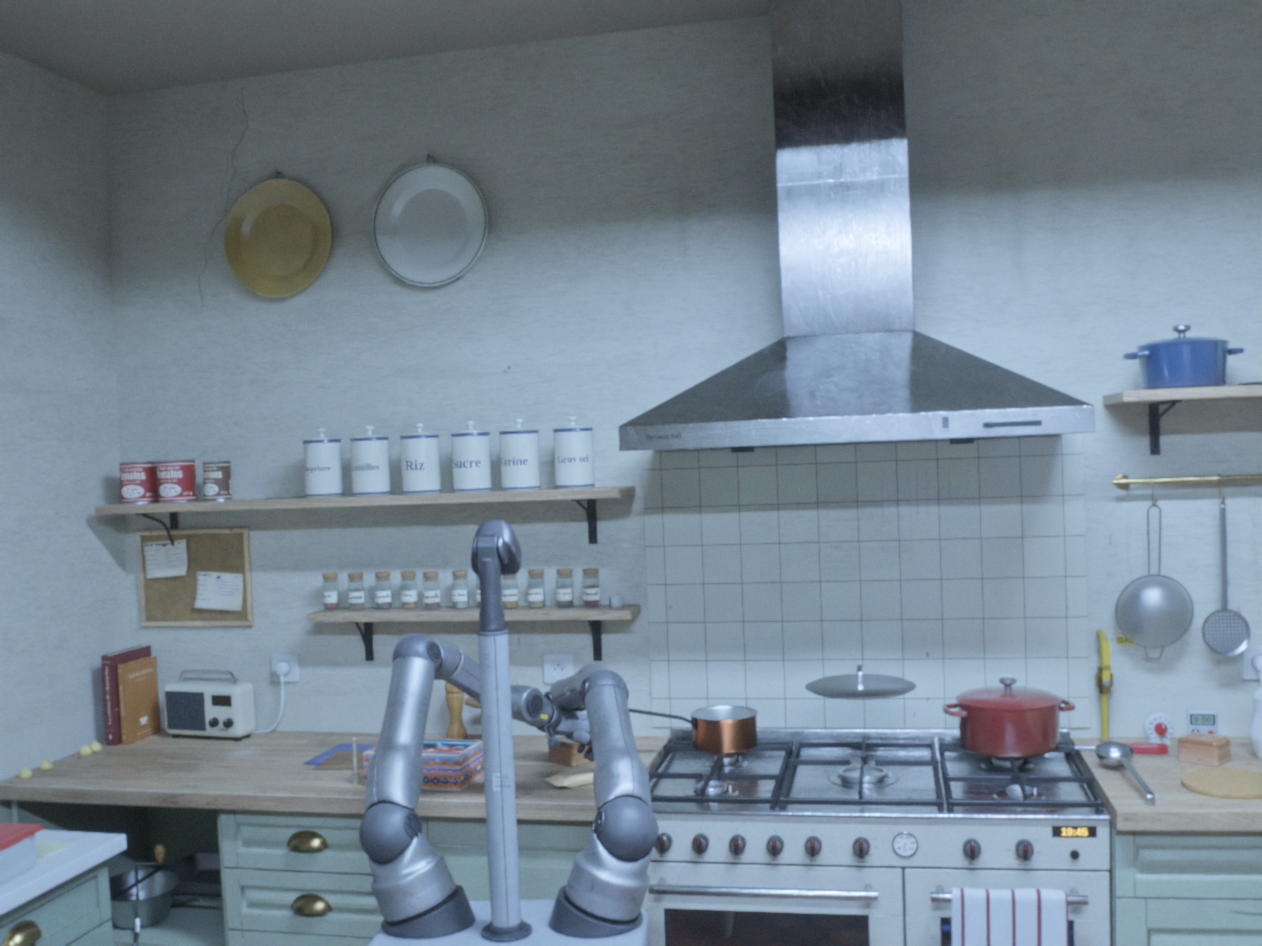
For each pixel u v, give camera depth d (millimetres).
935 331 3005
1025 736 2708
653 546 3163
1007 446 2971
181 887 3203
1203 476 2835
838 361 2710
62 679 3202
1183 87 2865
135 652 3380
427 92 3262
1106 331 2921
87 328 3359
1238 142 2843
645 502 3164
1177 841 2374
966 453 2992
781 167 2803
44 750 3118
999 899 2395
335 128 3321
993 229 2969
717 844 2583
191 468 3316
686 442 2636
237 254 3365
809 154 2789
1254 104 2833
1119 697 2939
